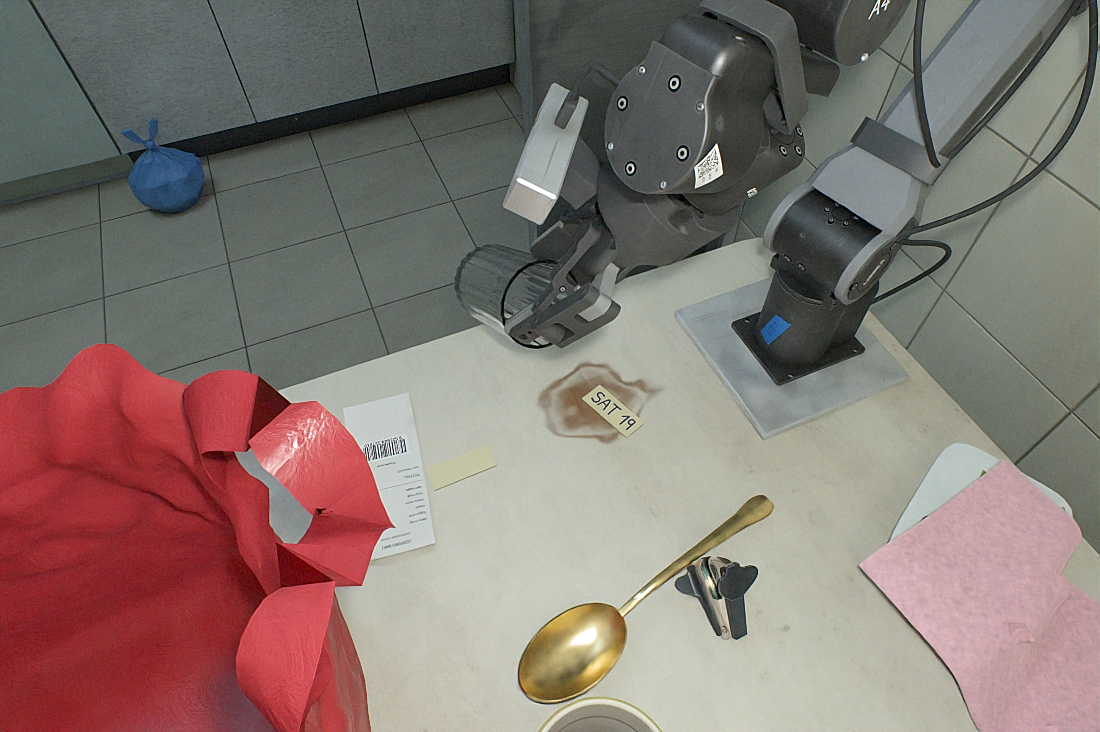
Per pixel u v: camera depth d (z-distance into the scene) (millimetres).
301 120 2083
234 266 1770
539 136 391
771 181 363
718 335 648
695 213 391
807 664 482
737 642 492
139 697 474
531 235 1295
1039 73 682
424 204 1906
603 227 433
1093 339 718
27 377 1565
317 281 1735
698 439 592
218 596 509
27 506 366
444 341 661
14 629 455
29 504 367
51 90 1706
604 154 1169
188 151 2018
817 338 590
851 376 618
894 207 501
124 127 1838
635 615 504
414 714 466
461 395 623
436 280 1732
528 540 539
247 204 1915
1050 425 798
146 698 474
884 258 521
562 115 393
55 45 1644
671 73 301
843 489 562
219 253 1799
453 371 639
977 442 587
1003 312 808
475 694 473
